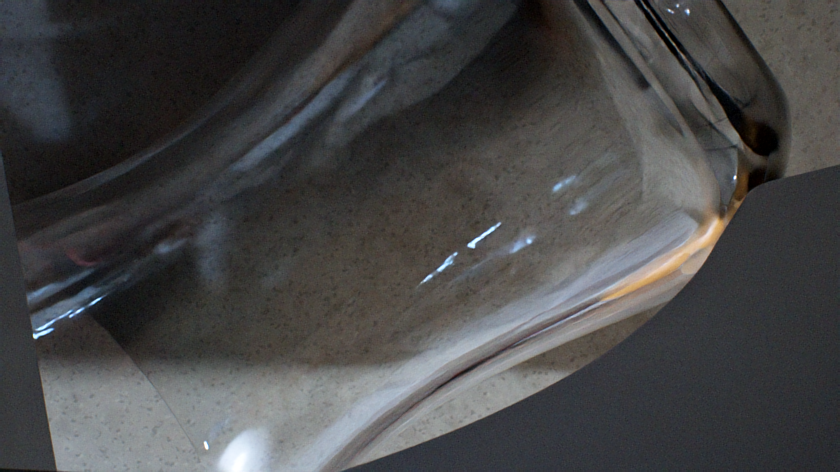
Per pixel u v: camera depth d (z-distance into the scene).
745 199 0.096
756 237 0.088
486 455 0.065
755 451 0.065
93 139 0.205
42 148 0.205
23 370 0.145
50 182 0.207
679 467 0.064
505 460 0.065
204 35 0.200
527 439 0.066
